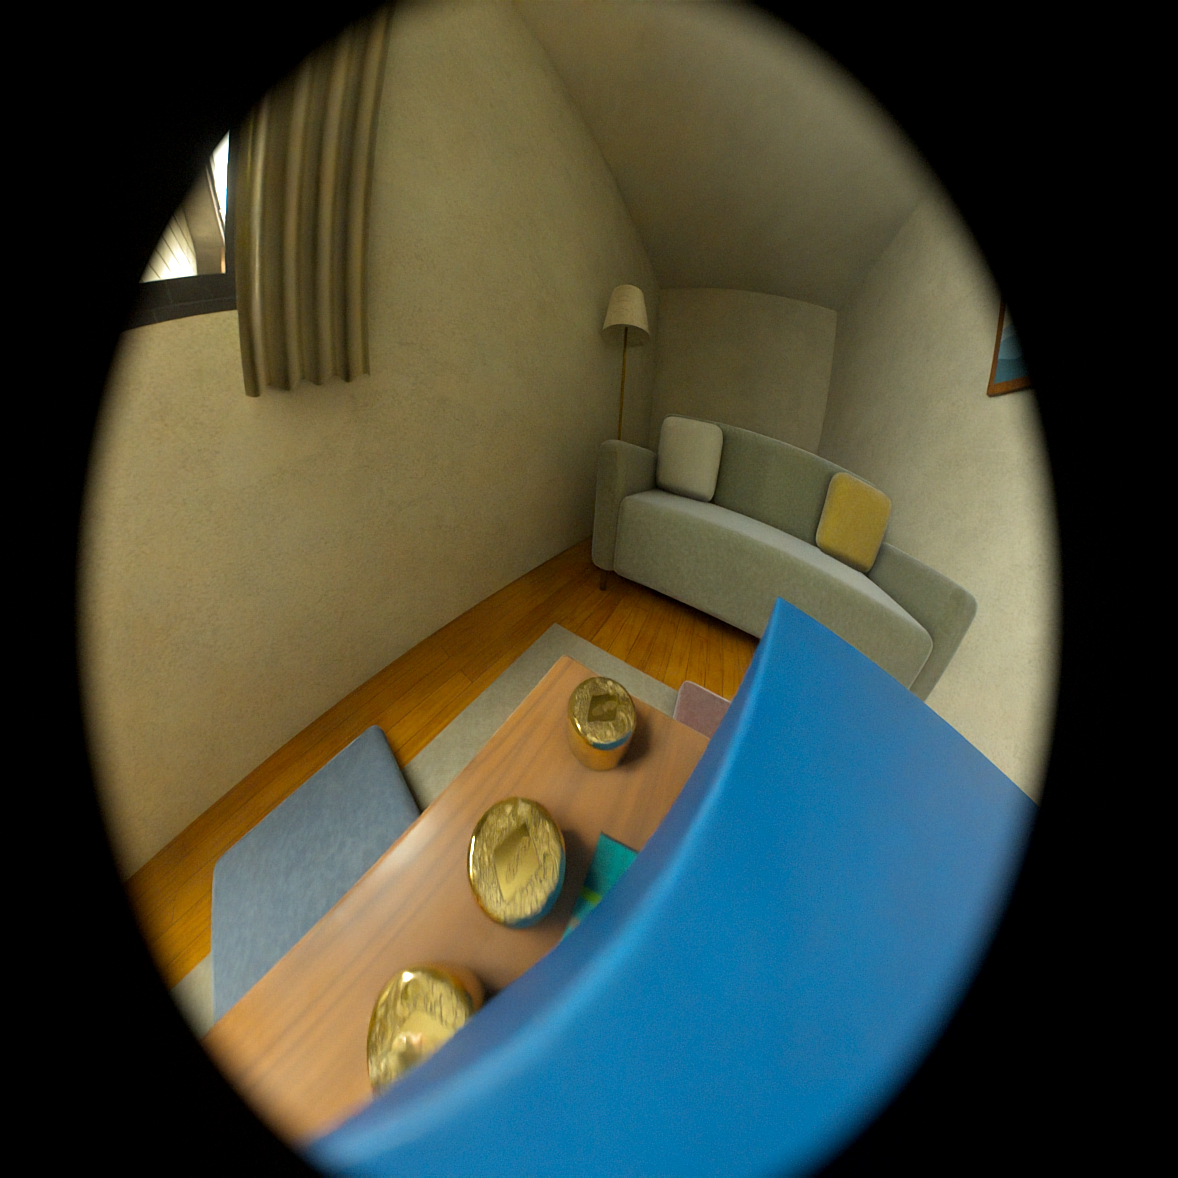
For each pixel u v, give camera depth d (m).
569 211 0.625
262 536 0.265
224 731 0.194
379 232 0.232
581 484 1.509
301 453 0.306
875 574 0.573
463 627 0.869
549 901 0.076
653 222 0.982
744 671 0.746
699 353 1.860
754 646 0.862
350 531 0.476
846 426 0.938
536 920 0.070
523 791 0.138
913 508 0.389
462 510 0.809
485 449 0.814
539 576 1.233
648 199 0.799
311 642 0.423
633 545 0.922
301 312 0.163
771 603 0.642
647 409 2.295
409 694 0.601
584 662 0.762
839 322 0.797
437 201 0.286
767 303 1.210
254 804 0.213
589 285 0.945
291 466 0.293
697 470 1.053
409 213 0.256
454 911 0.080
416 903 0.077
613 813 0.130
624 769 0.153
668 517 0.801
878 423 0.585
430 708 0.579
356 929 0.055
